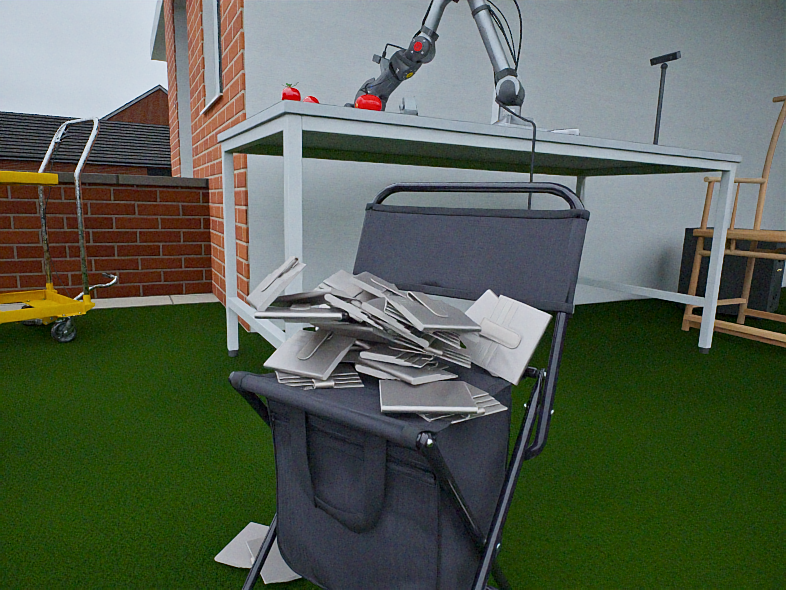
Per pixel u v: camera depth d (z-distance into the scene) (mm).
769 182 3753
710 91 3296
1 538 861
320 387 596
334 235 2321
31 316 1907
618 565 836
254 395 633
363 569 592
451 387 569
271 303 644
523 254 685
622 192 3094
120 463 1112
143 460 1127
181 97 4380
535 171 2423
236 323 1872
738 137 3503
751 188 3667
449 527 549
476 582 567
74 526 897
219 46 2974
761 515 986
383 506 566
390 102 2333
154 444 1201
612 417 1430
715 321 2352
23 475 1055
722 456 1220
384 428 479
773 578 817
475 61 2494
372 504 549
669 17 3024
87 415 1349
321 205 2270
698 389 1674
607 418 1422
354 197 2333
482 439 606
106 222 2795
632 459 1193
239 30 2032
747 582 806
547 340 2238
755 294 2753
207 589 761
